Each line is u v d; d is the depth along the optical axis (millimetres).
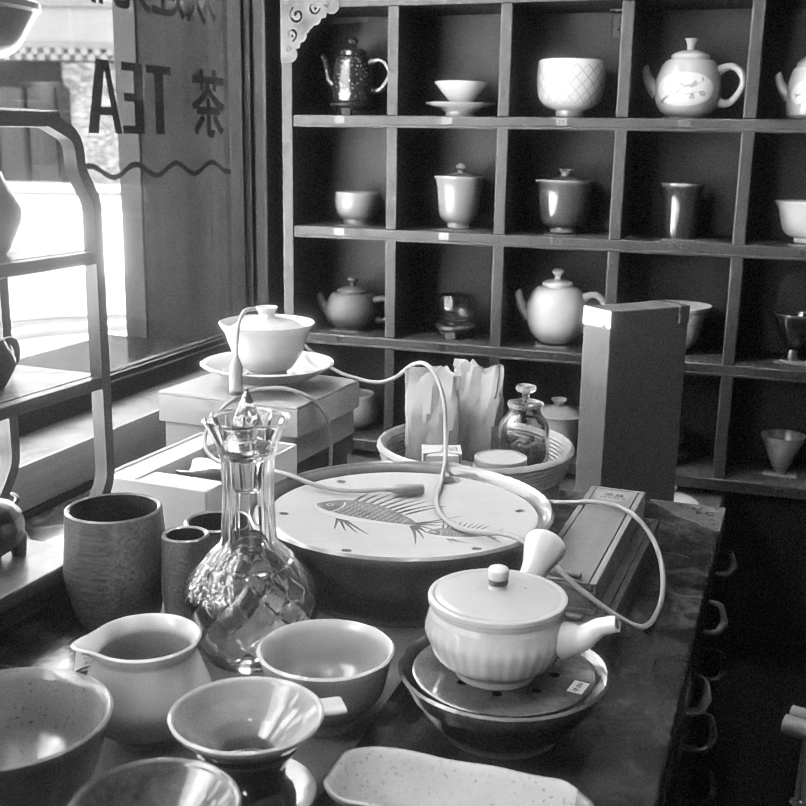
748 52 1375
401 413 1550
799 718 1150
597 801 603
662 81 1329
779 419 1460
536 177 1497
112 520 843
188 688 634
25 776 522
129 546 781
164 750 644
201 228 1684
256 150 1578
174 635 674
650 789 615
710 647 1560
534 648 621
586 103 1374
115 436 1175
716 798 1607
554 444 1104
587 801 581
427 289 1585
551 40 1451
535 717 609
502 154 1386
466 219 1464
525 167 1485
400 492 917
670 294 1471
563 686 648
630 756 648
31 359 1572
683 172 1432
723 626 1223
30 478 1048
